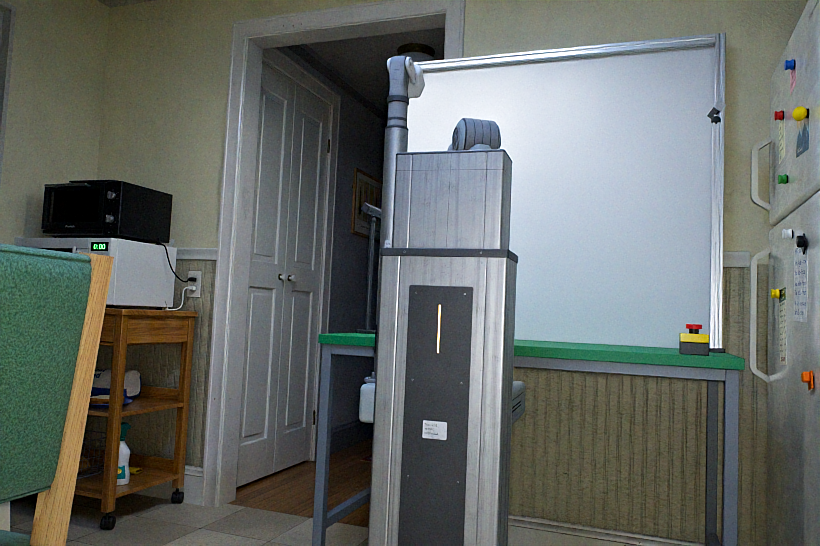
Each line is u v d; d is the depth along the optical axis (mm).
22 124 2721
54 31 2858
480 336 1171
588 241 2214
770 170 1998
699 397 2109
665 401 2143
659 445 2139
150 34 3042
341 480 3221
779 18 2115
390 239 1394
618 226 2185
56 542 962
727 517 1566
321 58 3634
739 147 2126
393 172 1404
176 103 2956
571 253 2230
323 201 3692
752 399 2055
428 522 1171
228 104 2832
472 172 1216
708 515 1989
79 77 2986
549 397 2274
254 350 3084
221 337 2756
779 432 1782
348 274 4009
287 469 3394
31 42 2754
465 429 1164
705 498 2017
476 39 2475
